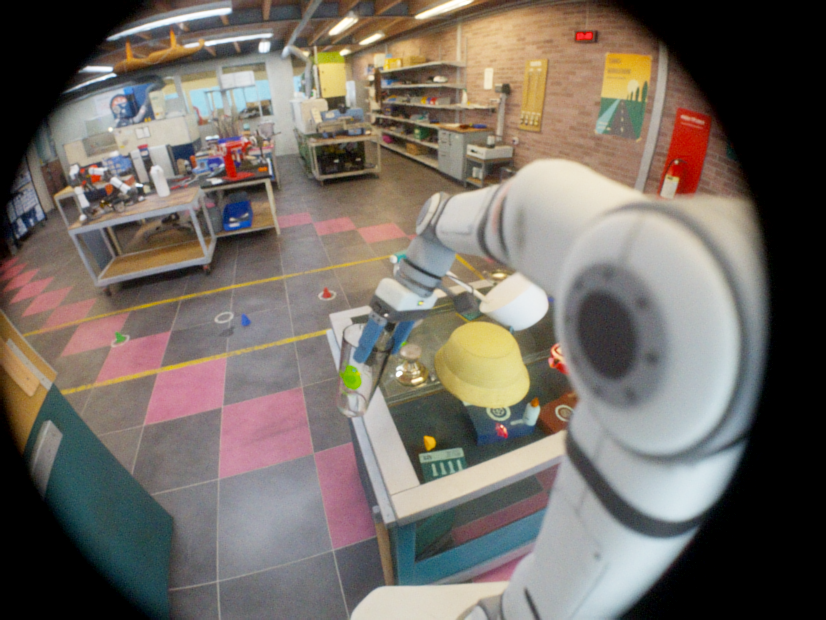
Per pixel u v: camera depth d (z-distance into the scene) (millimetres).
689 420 90
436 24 5948
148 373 2305
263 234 4378
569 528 177
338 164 6071
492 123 5256
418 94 7044
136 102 6954
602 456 146
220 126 4052
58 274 3896
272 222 4205
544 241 187
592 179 181
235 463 1712
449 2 3939
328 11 4854
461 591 477
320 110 6077
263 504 1527
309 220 4709
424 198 5239
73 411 999
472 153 5124
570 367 149
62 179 7709
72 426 973
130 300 3189
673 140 2698
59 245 4858
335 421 1909
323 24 6007
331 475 1641
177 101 7031
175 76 7637
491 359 757
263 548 1361
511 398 778
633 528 130
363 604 472
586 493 161
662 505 119
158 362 2402
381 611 462
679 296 90
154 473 1661
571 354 144
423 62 6557
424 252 455
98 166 6848
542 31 3756
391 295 460
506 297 950
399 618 452
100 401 2091
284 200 5616
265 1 3602
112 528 1006
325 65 6138
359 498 1538
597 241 123
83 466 969
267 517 1476
